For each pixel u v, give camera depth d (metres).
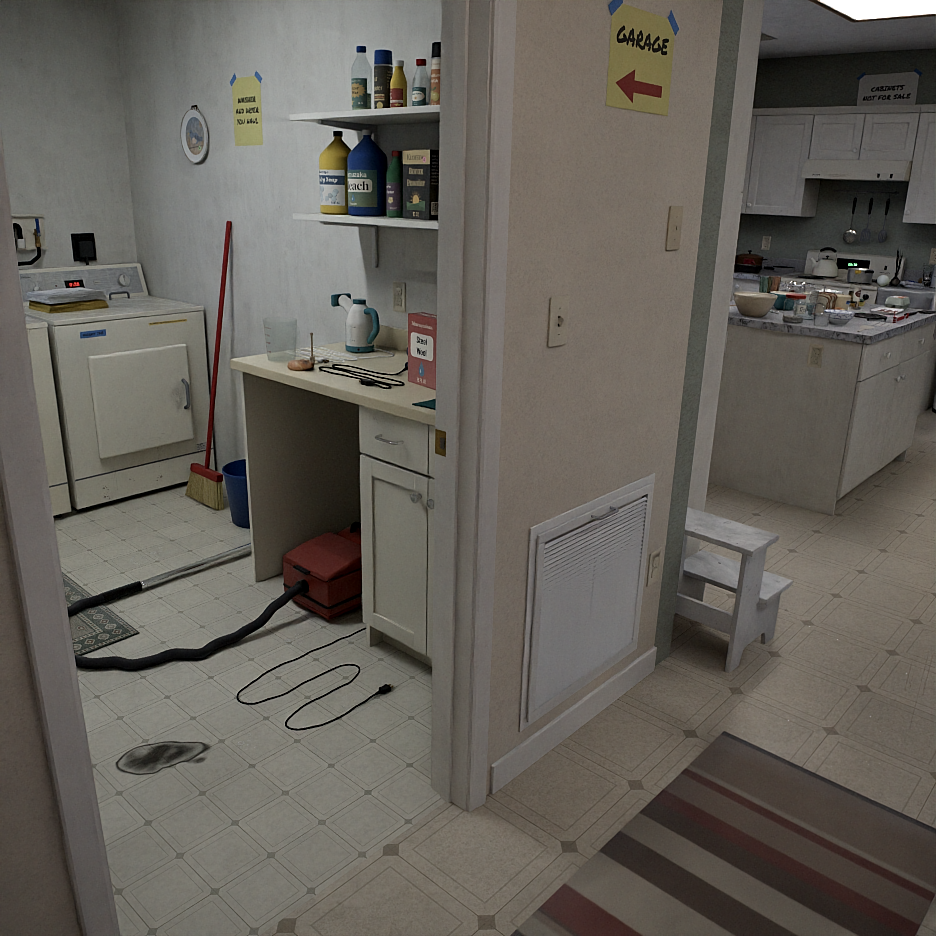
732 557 3.610
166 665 2.687
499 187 1.626
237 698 2.519
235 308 3.937
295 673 2.668
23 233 4.015
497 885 1.871
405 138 2.960
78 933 1.314
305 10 3.161
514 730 2.182
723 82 2.204
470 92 1.583
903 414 4.632
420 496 2.451
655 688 2.641
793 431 4.149
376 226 3.150
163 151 4.067
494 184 1.616
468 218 1.656
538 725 2.271
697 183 2.225
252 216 3.684
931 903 1.837
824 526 3.976
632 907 1.812
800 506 4.211
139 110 4.137
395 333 3.193
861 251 6.530
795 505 4.228
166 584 3.226
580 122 1.788
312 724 2.417
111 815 2.038
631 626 2.531
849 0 4.160
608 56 1.807
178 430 4.103
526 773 2.239
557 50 1.677
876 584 3.389
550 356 1.908
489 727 2.087
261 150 3.536
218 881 1.855
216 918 1.759
